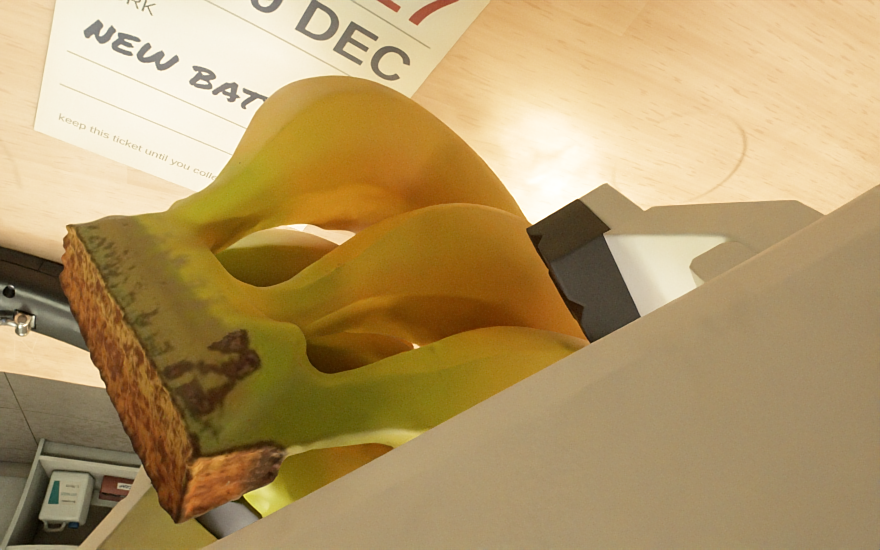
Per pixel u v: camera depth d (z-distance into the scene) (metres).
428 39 0.176
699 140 0.217
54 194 0.222
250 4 0.163
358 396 0.076
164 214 0.093
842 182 0.240
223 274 0.084
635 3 0.170
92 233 0.088
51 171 0.211
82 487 2.663
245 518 0.092
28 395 2.188
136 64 0.176
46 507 2.576
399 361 0.083
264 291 0.088
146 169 0.213
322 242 0.133
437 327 0.103
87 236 0.087
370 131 0.112
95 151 0.204
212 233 0.094
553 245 0.083
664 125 0.210
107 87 0.182
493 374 0.080
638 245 0.074
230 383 0.068
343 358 0.105
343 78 0.119
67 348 0.326
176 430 0.066
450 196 0.135
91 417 2.388
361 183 0.111
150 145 0.204
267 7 0.164
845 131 0.215
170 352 0.071
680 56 0.186
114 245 0.085
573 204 0.090
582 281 0.081
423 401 0.078
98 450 2.716
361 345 0.109
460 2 0.166
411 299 0.095
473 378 0.080
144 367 0.072
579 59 0.185
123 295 0.078
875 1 0.170
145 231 0.089
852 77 0.194
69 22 0.161
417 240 0.096
